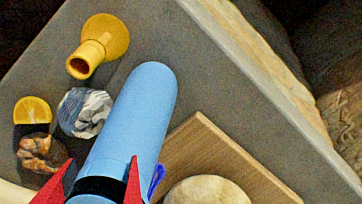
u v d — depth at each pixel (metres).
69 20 0.450
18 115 0.514
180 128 0.506
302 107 0.680
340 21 1.073
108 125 0.337
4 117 0.559
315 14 1.243
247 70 0.462
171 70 0.472
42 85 0.513
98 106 0.467
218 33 0.455
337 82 0.871
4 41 1.516
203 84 0.478
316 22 1.193
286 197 0.554
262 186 0.547
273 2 1.276
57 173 0.256
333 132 0.765
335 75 0.897
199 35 0.438
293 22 1.308
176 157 0.536
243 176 0.540
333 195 0.563
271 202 0.564
